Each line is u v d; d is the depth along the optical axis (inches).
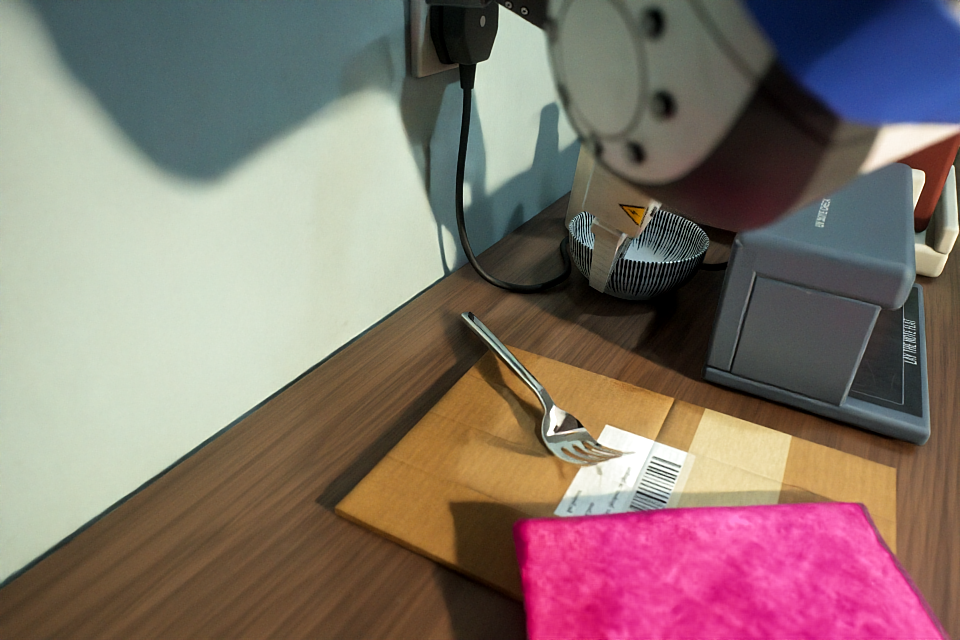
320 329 16.73
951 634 11.00
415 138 17.88
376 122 16.29
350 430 14.75
